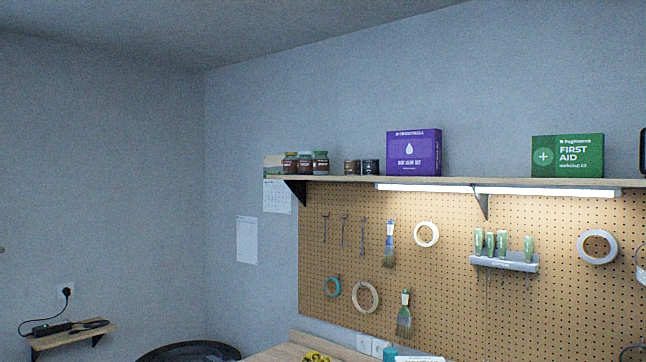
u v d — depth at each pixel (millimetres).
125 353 2628
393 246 1923
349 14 1904
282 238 2507
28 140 2229
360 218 2102
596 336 1455
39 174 2269
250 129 2685
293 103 2430
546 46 1565
